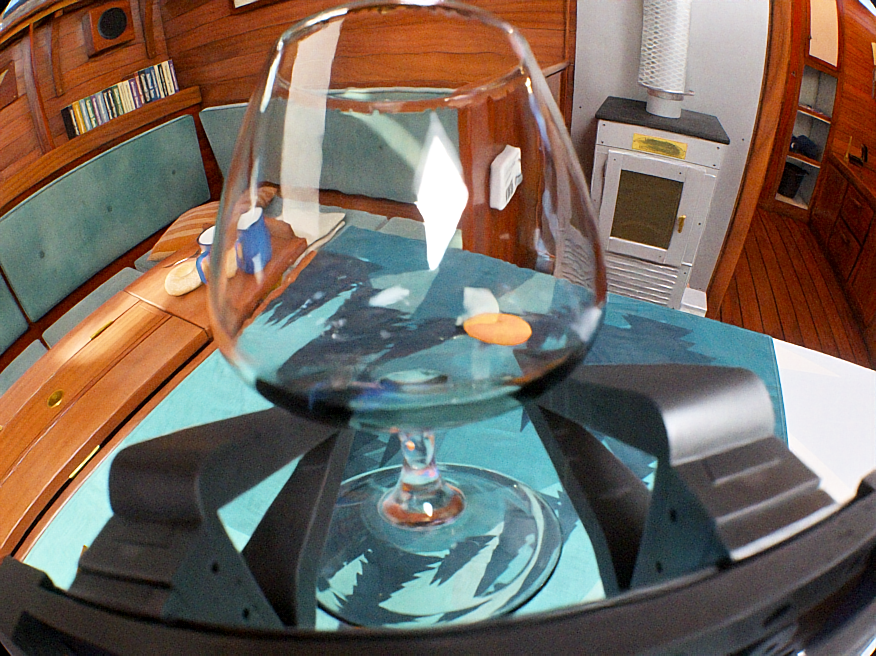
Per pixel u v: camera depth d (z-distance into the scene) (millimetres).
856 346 1413
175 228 1377
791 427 321
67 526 274
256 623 57
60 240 1134
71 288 1242
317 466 101
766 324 1580
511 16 914
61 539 262
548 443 106
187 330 579
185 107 1487
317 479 97
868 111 1614
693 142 702
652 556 57
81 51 1067
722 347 410
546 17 879
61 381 503
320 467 101
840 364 371
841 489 259
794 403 342
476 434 354
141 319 610
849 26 1299
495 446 344
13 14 525
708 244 1037
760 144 809
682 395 54
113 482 52
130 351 552
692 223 792
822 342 1460
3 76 748
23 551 304
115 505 51
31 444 408
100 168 1191
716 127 725
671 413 52
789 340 1491
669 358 405
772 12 592
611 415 68
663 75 710
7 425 429
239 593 55
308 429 92
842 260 1751
